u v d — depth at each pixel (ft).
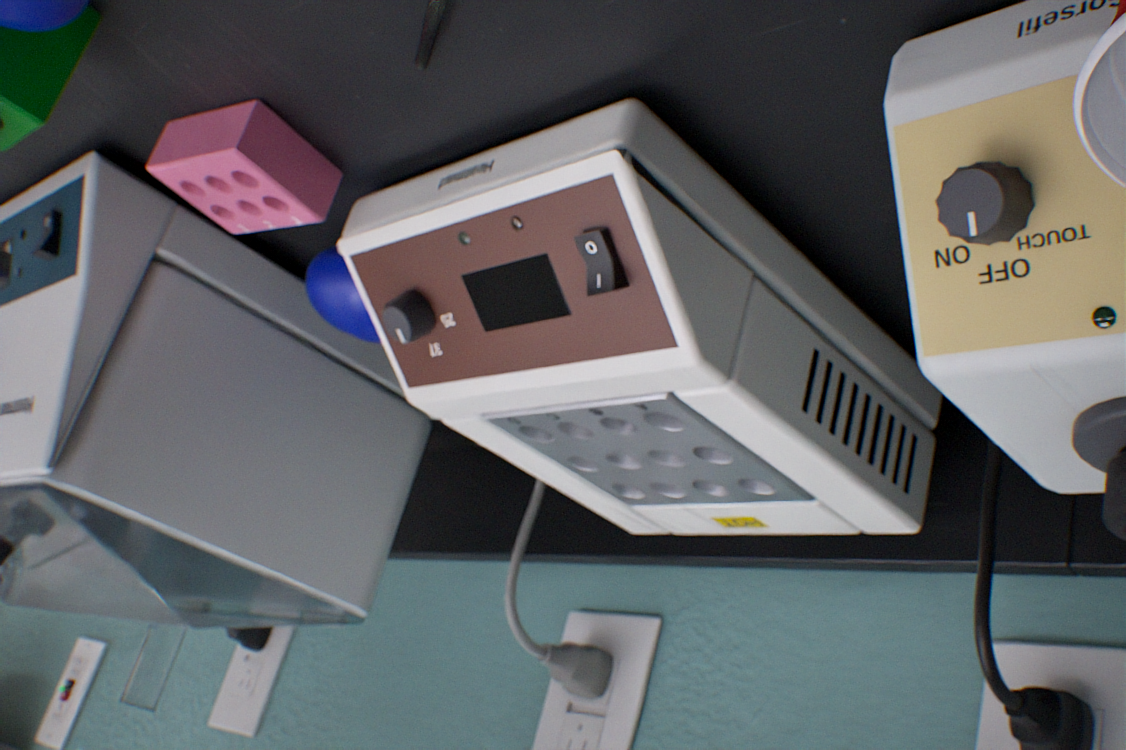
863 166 1.464
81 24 1.590
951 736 1.793
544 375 1.645
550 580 2.597
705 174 1.491
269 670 3.200
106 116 1.881
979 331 1.143
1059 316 1.085
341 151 1.780
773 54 1.321
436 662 2.742
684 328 1.442
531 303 1.592
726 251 1.507
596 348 1.552
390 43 1.497
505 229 1.561
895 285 1.700
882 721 1.884
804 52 1.304
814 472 1.677
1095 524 1.728
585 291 1.518
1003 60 1.103
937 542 1.898
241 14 1.527
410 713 2.722
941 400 2.000
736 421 1.582
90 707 3.897
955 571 1.891
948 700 1.823
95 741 3.759
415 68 1.532
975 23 1.152
